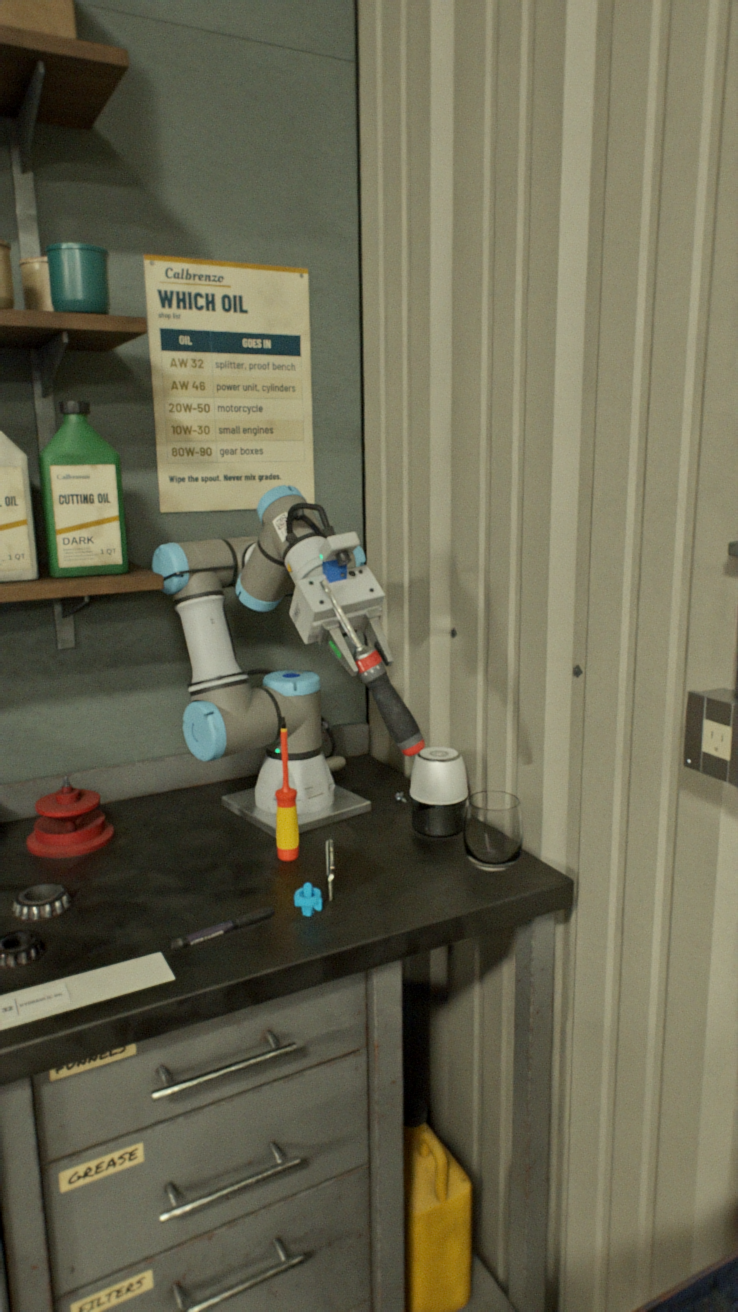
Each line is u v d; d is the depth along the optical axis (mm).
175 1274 1069
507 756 1339
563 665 1221
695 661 996
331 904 1139
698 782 1012
